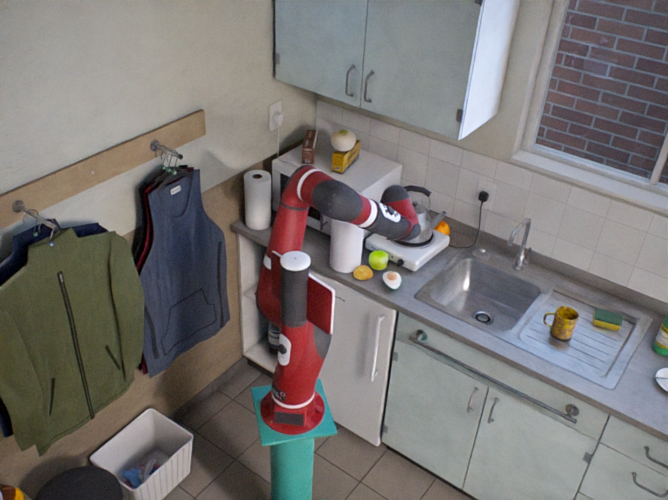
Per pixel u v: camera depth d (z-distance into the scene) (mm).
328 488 2919
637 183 2466
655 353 2370
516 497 2639
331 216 1926
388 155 2999
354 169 2831
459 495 2915
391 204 2262
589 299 2602
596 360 2336
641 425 2118
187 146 2542
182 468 2869
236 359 3406
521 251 2689
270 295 2111
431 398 2678
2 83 1862
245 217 2915
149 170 2431
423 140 2851
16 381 2088
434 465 2856
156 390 2964
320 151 2952
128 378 2500
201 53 2420
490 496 2729
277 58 2718
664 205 2371
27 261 1970
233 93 2637
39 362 2122
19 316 2001
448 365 2540
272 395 2150
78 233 2167
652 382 2255
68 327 2175
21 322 2014
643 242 2471
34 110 1972
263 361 3358
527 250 2776
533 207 2679
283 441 2116
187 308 2736
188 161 2577
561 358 2337
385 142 2977
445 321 2465
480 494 2761
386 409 2882
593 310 2555
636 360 2338
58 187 2118
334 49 2530
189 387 3162
